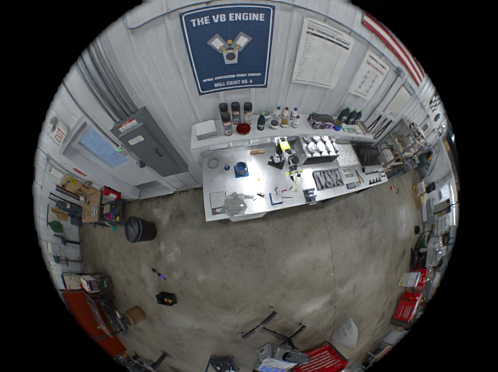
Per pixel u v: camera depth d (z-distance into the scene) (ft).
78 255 4.688
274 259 6.499
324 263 6.291
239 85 2.436
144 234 5.579
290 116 3.218
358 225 6.909
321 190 4.461
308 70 2.032
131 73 1.232
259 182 4.614
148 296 5.356
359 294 5.201
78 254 4.737
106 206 6.417
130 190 6.623
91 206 4.267
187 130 3.550
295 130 3.261
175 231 6.919
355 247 6.450
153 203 7.420
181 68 1.678
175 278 6.015
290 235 6.894
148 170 4.817
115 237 6.501
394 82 1.197
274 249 6.672
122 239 6.516
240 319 5.280
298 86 2.586
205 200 4.416
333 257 6.369
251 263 6.445
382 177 4.752
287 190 4.525
